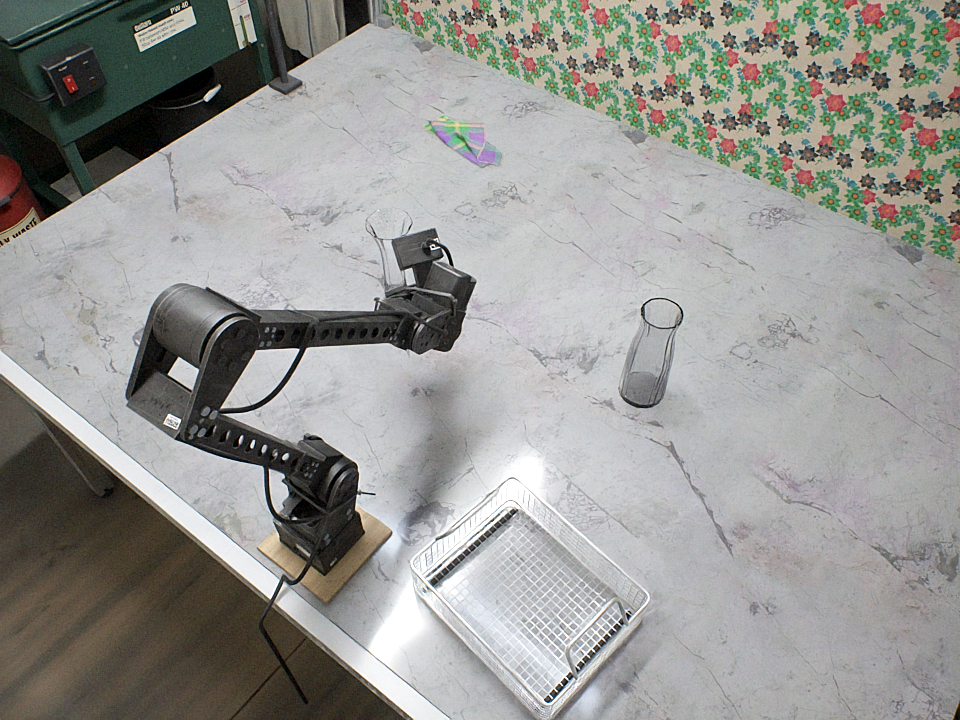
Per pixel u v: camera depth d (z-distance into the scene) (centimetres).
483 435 132.8
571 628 112.7
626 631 108.1
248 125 185.9
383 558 119.0
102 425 133.5
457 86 196.5
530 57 192.2
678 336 146.6
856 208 164.8
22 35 194.3
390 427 133.6
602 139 183.6
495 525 121.4
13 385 141.2
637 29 169.5
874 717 105.6
